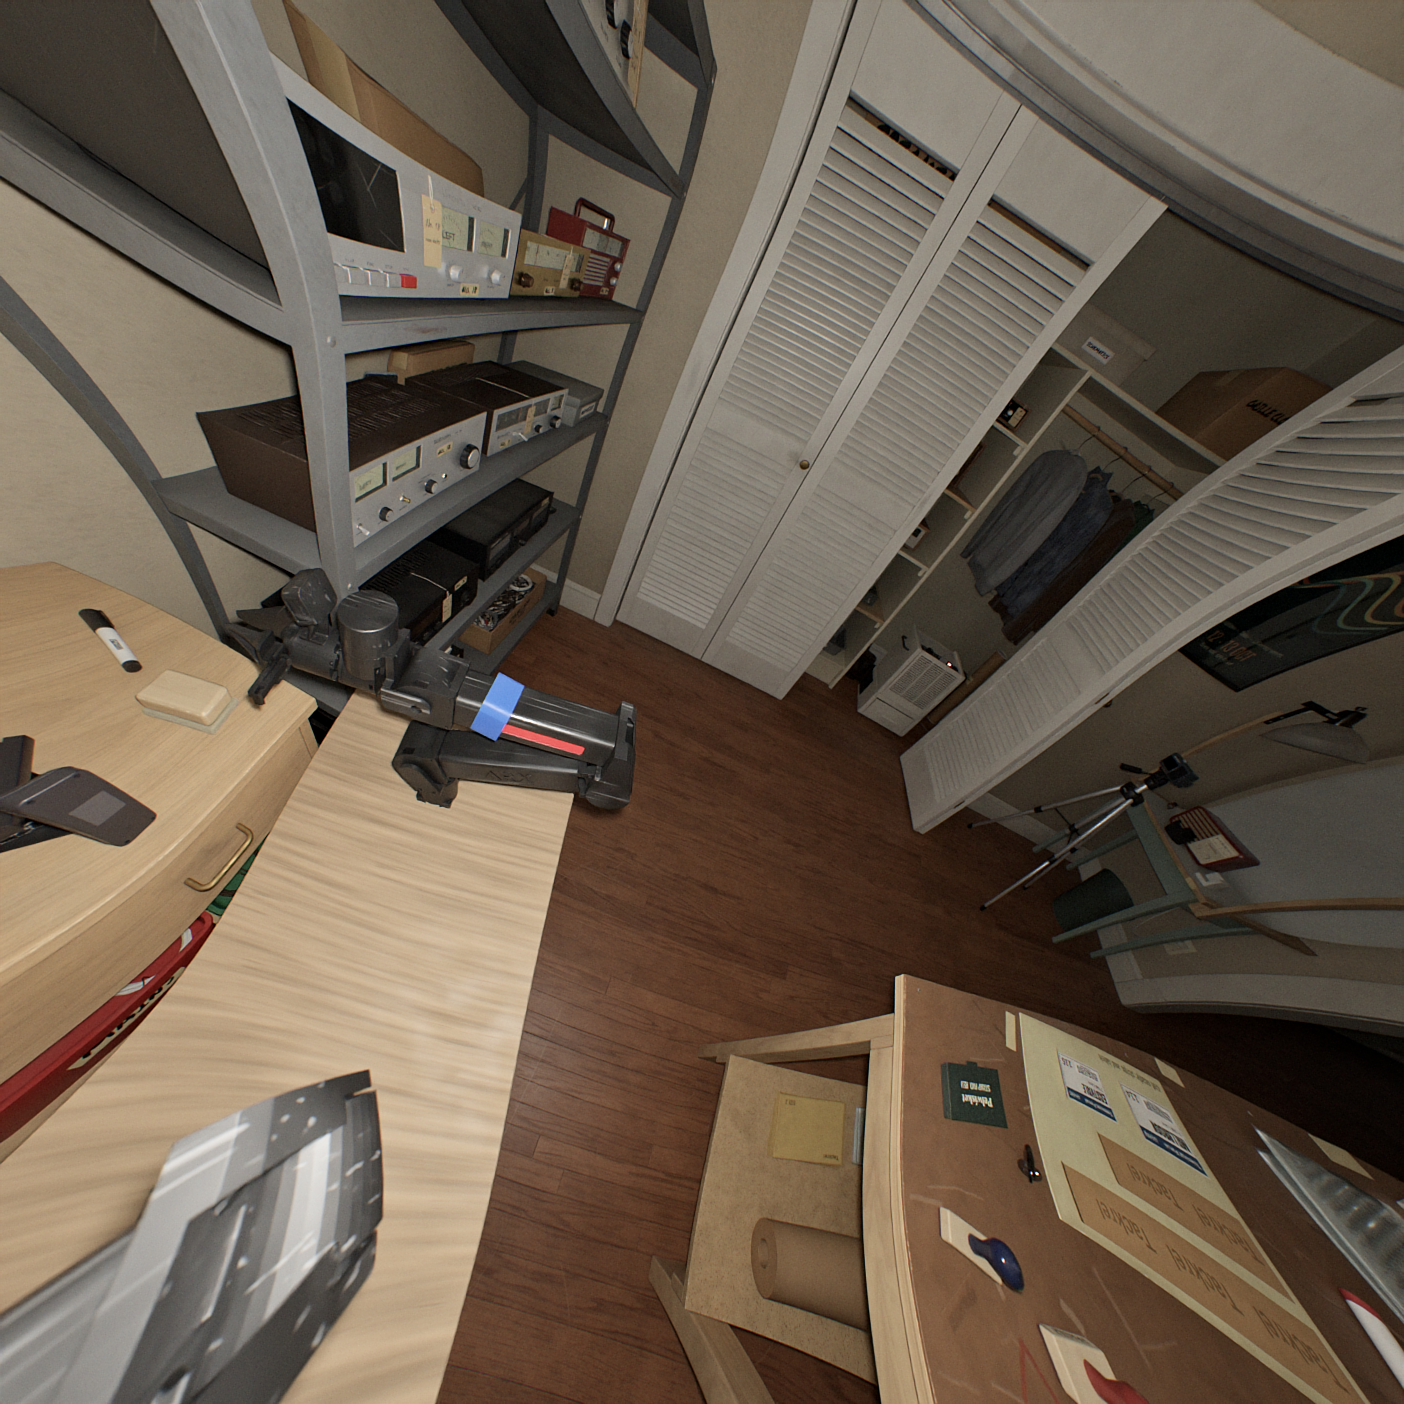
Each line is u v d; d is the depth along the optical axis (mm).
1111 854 2288
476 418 820
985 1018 620
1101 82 800
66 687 461
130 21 320
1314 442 1022
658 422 1513
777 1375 813
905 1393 388
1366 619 1264
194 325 585
